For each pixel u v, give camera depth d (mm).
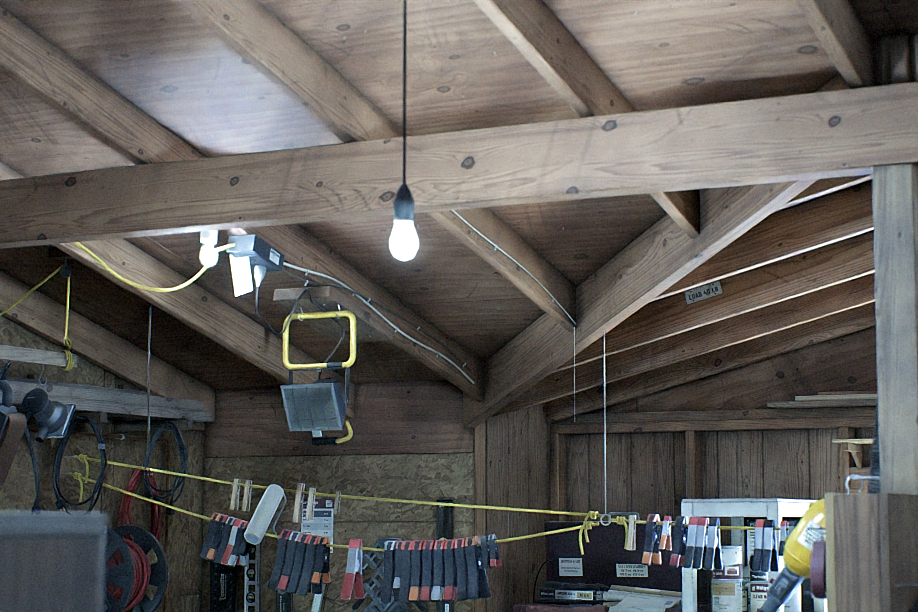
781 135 4192
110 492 7033
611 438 7626
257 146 5206
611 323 5732
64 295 6664
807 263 6146
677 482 7475
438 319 6445
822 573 3719
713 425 7337
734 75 4476
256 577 7382
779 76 4455
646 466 7543
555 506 7611
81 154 5406
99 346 6942
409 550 5934
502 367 6628
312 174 4756
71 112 4792
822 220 5497
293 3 4385
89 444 6937
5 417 5740
